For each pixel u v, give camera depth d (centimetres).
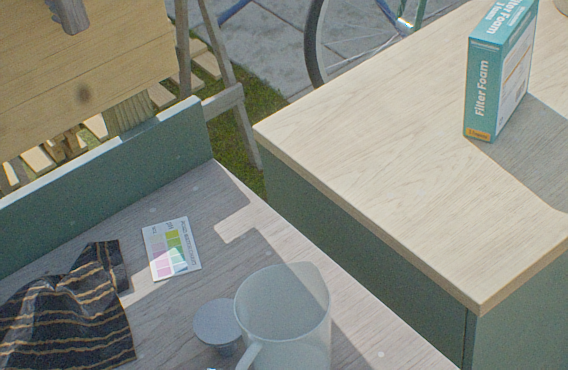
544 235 119.1
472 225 121.7
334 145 136.9
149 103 126.4
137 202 131.9
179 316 115.2
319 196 136.8
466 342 122.2
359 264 137.6
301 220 147.6
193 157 134.7
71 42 110.5
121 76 118.4
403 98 143.7
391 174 130.8
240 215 127.7
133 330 114.3
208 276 119.8
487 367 128.7
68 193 122.4
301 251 121.4
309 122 141.6
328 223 139.2
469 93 129.0
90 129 284.1
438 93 143.7
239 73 301.1
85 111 117.7
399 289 130.5
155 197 132.3
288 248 122.0
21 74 108.3
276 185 148.7
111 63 116.2
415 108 141.5
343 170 132.5
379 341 109.1
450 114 139.5
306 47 242.5
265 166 148.4
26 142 114.2
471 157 131.8
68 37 109.8
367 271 136.5
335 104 144.3
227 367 108.6
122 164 126.0
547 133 134.0
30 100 111.2
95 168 123.1
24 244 122.2
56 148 266.7
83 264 119.2
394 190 128.3
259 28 320.4
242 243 123.6
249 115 283.9
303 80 294.8
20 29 104.9
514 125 136.1
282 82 295.2
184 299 117.2
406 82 146.7
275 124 142.1
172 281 119.7
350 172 132.0
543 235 119.1
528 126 135.6
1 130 110.8
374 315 112.1
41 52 108.4
